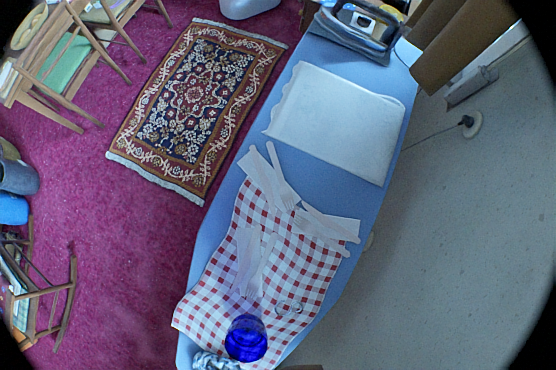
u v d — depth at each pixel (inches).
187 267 53.89
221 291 21.41
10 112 56.67
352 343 25.21
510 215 12.53
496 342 8.80
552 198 8.82
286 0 64.35
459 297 14.33
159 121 57.66
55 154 55.69
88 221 53.97
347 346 25.78
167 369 49.92
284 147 23.32
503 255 11.86
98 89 58.56
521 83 13.69
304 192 22.87
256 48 61.16
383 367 17.73
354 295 31.83
